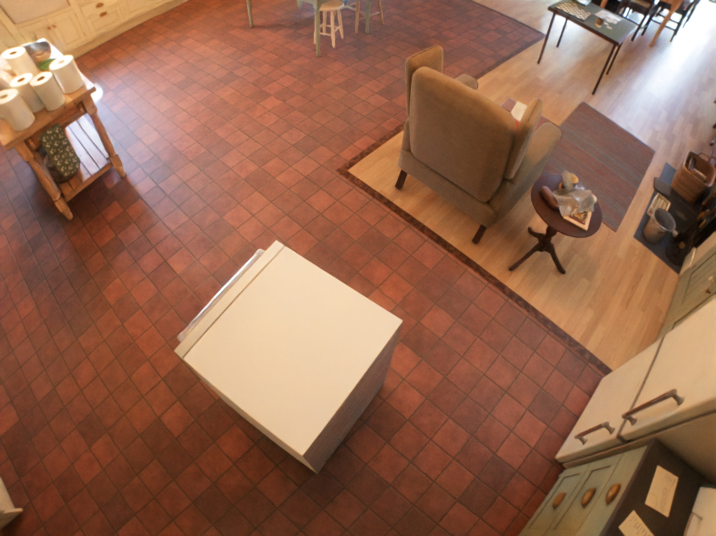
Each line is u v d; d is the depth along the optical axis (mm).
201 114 3380
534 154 2345
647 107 3869
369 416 2185
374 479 2015
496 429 2159
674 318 2338
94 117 2438
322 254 2686
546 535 1501
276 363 1455
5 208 2835
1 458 1877
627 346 2417
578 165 3227
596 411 1950
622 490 1236
